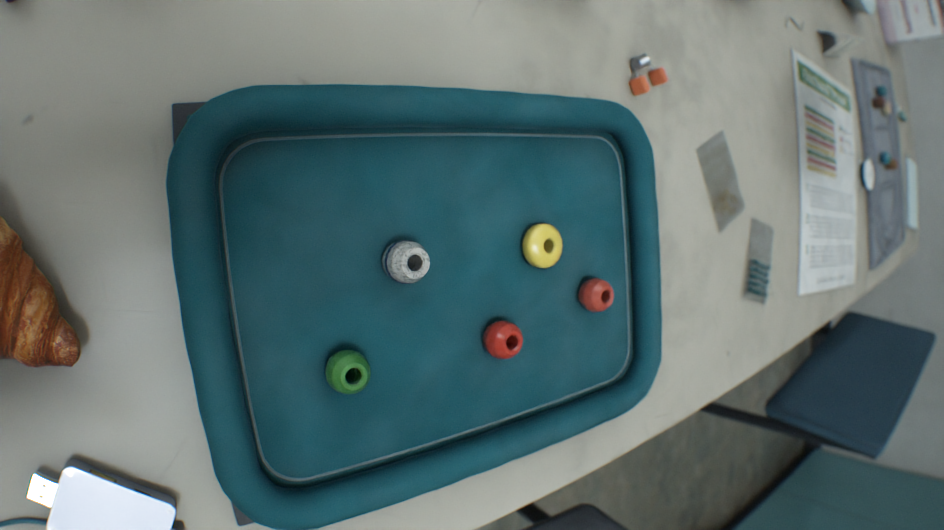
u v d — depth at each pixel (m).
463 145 0.264
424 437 0.258
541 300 0.295
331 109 0.211
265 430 0.215
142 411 0.192
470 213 0.268
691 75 0.382
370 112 0.221
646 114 0.352
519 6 0.289
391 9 0.246
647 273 0.326
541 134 0.290
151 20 0.186
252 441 0.203
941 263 1.618
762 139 0.448
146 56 0.186
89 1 0.169
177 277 0.185
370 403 0.242
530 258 0.279
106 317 0.183
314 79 0.228
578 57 0.315
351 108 0.216
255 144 0.208
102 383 0.182
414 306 0.253
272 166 0.213
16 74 0.155
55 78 0.165
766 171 0.453
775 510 1.787
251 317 0.211
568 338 0.308
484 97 0.252
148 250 0.193
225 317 0.194
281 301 0.218
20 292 0.145
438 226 0.258
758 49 0.447
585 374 0.317
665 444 1.572
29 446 0.163
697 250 0.390
